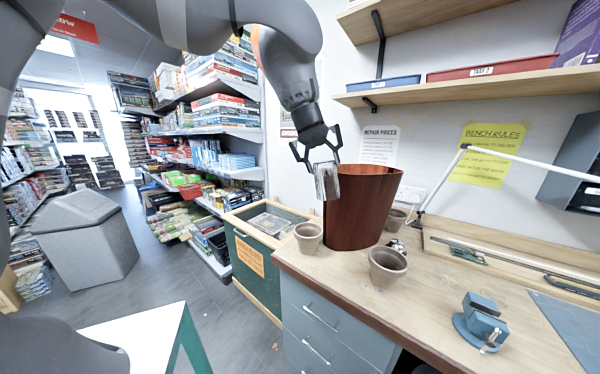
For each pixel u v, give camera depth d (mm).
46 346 207
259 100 1268
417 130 749
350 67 856
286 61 294
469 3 508
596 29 335
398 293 441
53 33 1505
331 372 593
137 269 1465
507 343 319
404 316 380
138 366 317
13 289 1070
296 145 403
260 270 982
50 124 2895
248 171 1328
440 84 491
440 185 687
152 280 1360
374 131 866
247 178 1337
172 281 1364
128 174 4268
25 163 1804
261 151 1439
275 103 1241
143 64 2251
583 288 404
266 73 331
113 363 288
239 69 1108
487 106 590
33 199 1669
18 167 1639
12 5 163
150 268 1486
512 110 554
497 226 654
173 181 1688
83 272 1194
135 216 2459
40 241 1031
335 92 941
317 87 340
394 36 707
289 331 717
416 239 696
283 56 288
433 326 356
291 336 715
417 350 328
